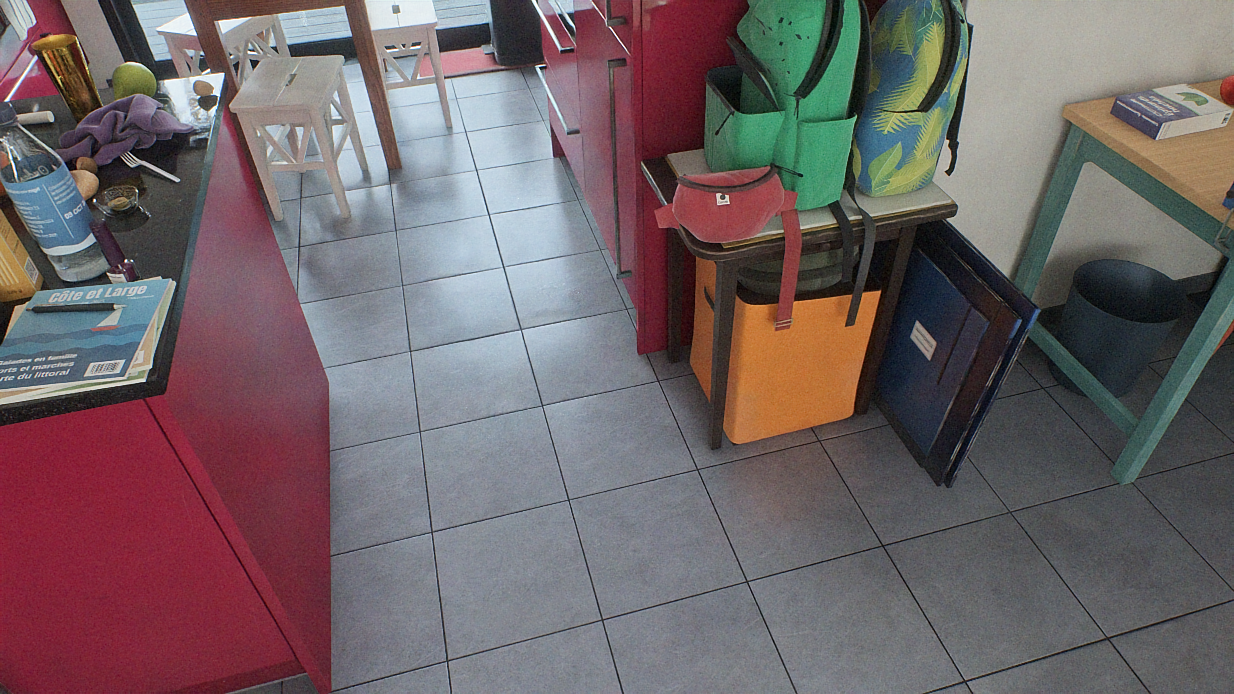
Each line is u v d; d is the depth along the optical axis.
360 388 2.326
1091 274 2.214
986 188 2.031
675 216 1.631
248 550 1.331
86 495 1.169
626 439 2.155
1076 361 2.098
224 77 1.749
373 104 3.062
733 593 1.810
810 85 1.566
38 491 1.142
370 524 1.975
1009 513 1.948
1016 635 1.718
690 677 1.670
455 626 1.769
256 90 2.773
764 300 1.900
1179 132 1.773
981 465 2.057
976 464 2.060
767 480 2.041
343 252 2.830
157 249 1.265
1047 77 1.861
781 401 2.066
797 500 1.993
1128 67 1.905
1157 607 1.757
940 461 1.985
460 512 1.994
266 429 1.574
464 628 1.765
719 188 1.589
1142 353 2.080
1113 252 2.320
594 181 2.528
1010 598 1.782
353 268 2.759
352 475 2.090
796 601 1.791
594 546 1.911
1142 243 2.328
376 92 3.036
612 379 2.325
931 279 1.921
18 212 1.251
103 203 1.371
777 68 1.567
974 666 1.671
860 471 2.054
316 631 1.642
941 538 1.901
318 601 1.707
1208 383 2.248
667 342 2.390
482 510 1.997
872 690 1.640
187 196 1.380
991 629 1.730
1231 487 1.986
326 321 2.554
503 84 3.810
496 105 3.648
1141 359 2.098
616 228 2.152
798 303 1.851
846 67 1.560
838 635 1.729
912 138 1.696
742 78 1.801
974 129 1.902
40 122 1.593
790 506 1.980
